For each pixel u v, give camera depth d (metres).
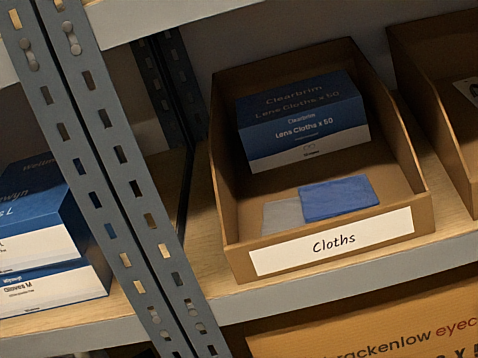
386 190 0.679
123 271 0.590
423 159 0.720
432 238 0.589
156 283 0.602
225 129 0.837
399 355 0.717
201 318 0.625
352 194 0.687
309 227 0.586
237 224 0.709
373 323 0.684
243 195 0.763
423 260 0.595
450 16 0.839
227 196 0.691
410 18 0.883
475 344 0.716
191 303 0.618
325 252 0.601
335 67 0.884
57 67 0.481
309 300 0.618
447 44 0.863
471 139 0.716
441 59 0.876
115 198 0.550
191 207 0.785
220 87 0.894
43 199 0.630
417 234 0.595
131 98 0.945
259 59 0.917
